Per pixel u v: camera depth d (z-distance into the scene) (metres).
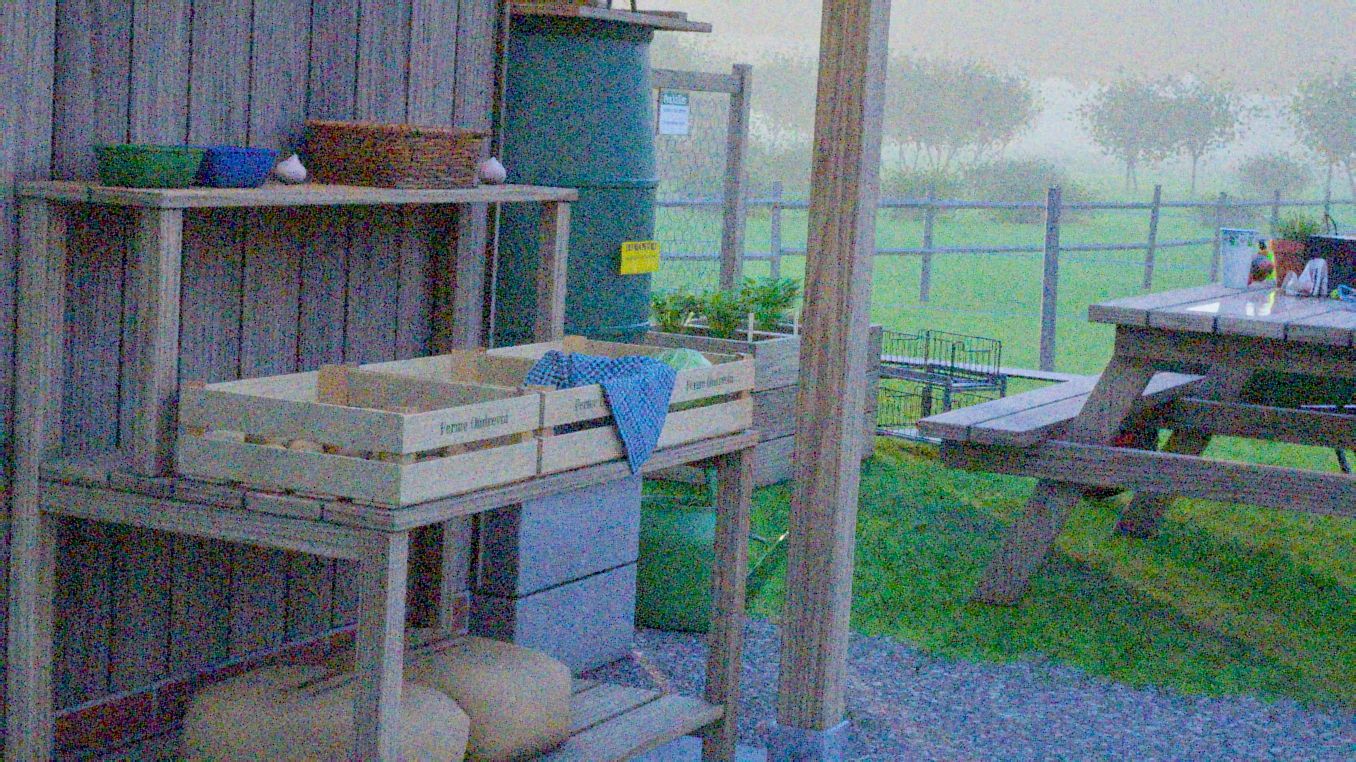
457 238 4.233
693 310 7.403
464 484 3.209
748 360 3.998
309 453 3.126
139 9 3.473
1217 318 5.249
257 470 3.164
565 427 3.535
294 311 3.894
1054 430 5.678
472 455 3.220
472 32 4.300
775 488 7.339
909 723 4.571
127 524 3.248
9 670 3.350
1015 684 4.942
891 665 5.048
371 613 3.077
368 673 3.086
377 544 3.066
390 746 3.108
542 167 4.482
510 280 4.493
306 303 3.923
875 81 3.989
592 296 4.557
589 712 3.953
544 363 3.766
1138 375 5.558
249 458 3.169
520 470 3.342
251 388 3.345
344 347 4.039
